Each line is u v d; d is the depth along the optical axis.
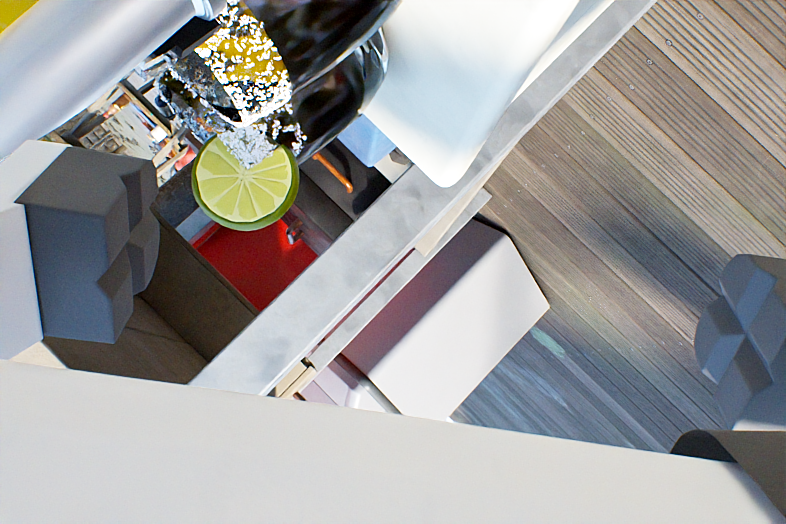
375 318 2.139
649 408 2.398
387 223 0.614
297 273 2.111
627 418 2.690
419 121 0.437
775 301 0.084
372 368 2.009
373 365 2.015
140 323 1.051
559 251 1.937
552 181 1.652
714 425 2.065
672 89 1.106
